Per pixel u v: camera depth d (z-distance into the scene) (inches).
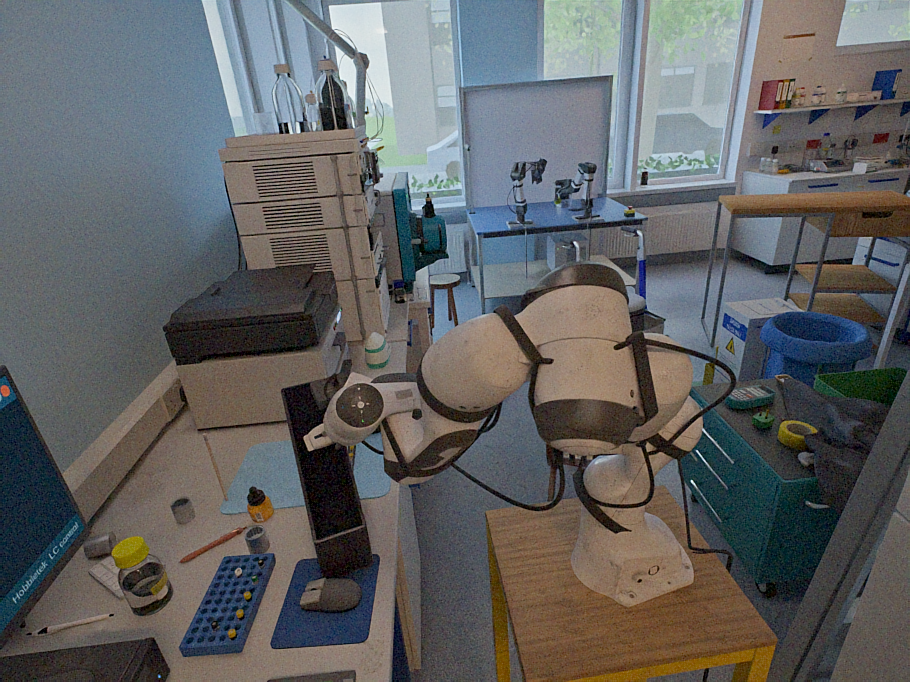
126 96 62.07
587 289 21.65
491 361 21.70
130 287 58.94
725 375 116.61
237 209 69.88
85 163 53.35
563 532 42.58
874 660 41.19
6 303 41.96
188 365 55.62
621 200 206.15
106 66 58.70
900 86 196.90
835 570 47.16
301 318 54.29
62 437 46.53
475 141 186.73
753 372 111.21
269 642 35.02
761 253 199.35
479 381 22.18
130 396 56.98
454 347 22.87
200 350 54.97
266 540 42.27
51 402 45.64
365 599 37.39
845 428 69.12
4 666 31.01
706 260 219.44
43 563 29.43
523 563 40.03
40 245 46.15
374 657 33.53
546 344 21.59
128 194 60.39
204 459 54.53
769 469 66.70
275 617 36.72
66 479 45.30
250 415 58.83
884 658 40.19
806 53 189.38
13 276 42.91
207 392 57.16
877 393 89.13
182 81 77.27
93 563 42.57
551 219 168.47
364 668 32.92
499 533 42.96
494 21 176.08
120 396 55.25
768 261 195.68
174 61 75.36
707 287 157.67
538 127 186.24
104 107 57.53
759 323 105.84
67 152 50.85
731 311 111.36
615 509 34.27
